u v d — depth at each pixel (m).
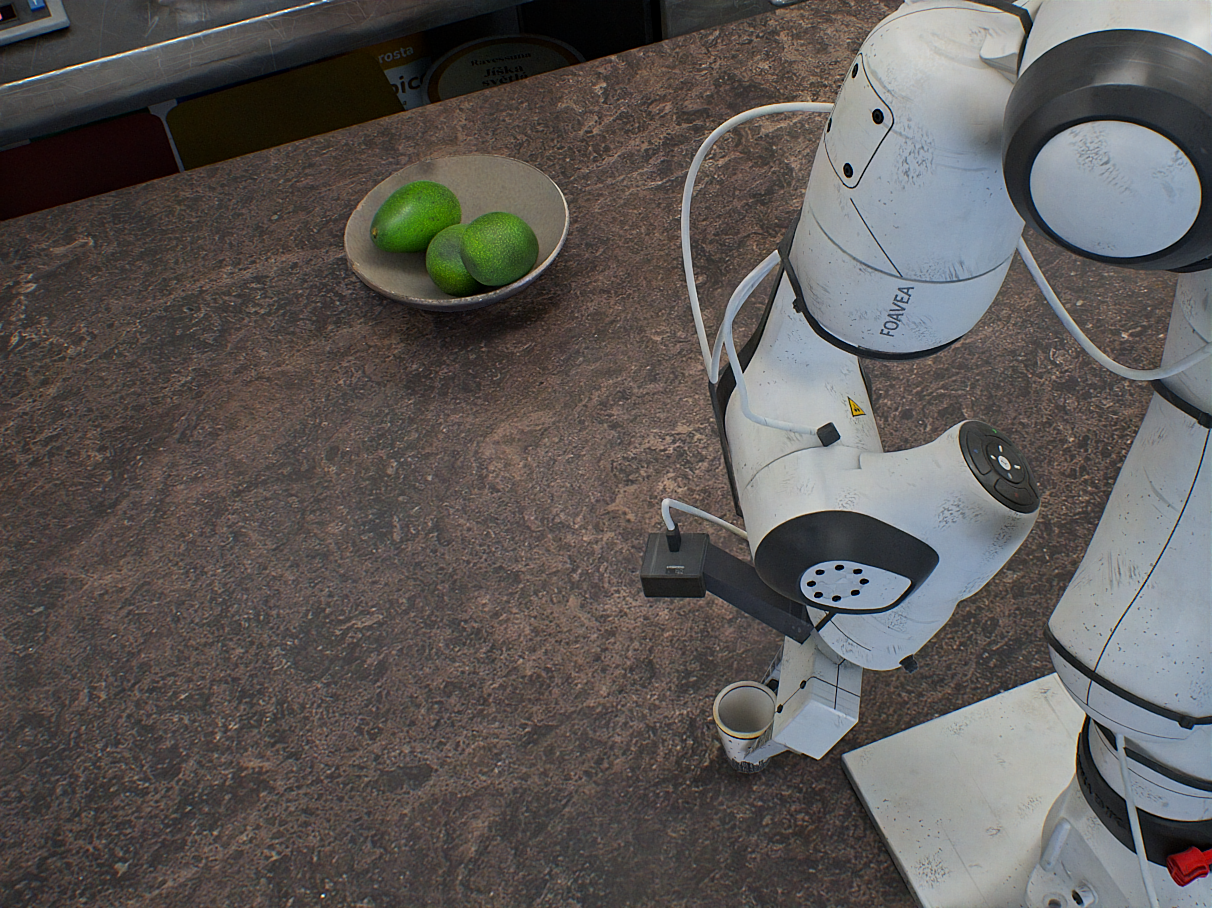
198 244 1.731
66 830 1.251
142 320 1.652
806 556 0.983
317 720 1.308
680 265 1.665
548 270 1.671
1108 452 1.459
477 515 1.448
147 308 1.664
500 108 1.871
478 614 1.372
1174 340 0.812
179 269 1.704
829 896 1.179
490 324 1.620
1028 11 0.752
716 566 1.117
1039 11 0.729
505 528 1.436
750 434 1.037
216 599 1.398
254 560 1.426
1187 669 0.842
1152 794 1.023
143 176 2.226
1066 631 0.878
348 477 1.488
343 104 2.314
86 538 1.454
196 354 1.613
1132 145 0.645
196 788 1.270
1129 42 0.651
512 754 1.276
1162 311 1.580
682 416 1.518
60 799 1.270
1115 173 0.652
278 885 1.209
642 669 1.324
